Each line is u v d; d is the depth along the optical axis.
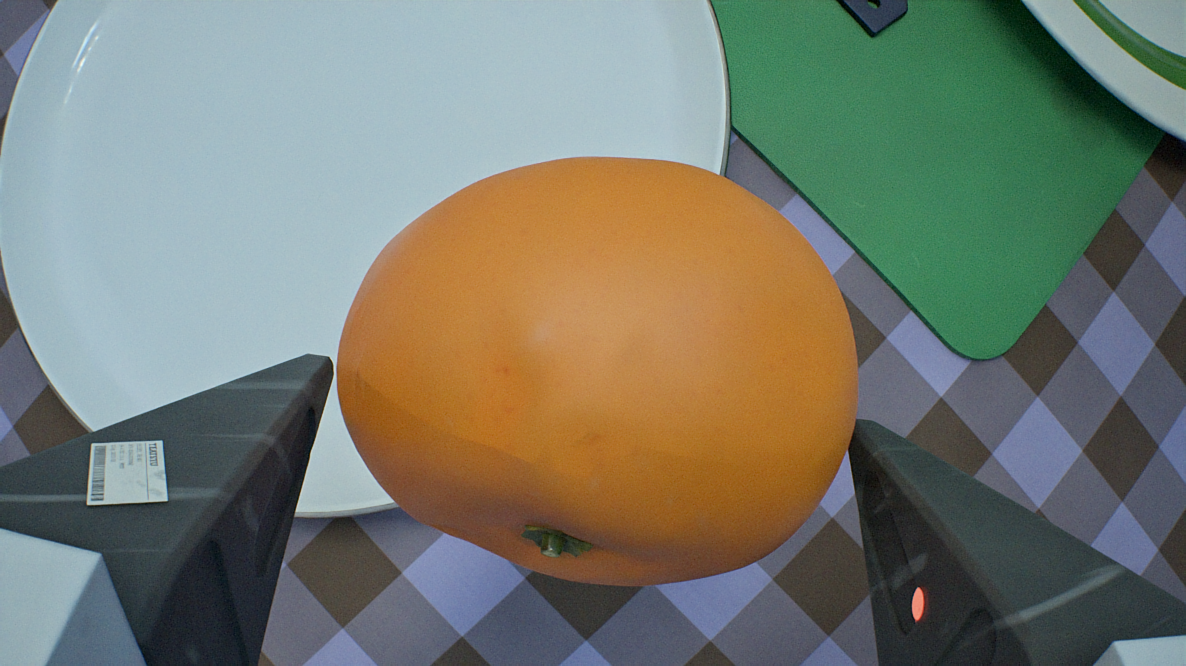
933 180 0.277
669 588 0.260
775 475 0.087
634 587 0.260
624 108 0.275
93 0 0.275
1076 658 0.062
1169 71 0.265
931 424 0.268
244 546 0.077
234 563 0.074
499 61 0.278
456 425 0.083
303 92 0.278
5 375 0.271
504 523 0.097
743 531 0.091
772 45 0.285
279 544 0.090
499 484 0.084
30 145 0.265
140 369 0.262
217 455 0.077
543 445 0.079
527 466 0.080
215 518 0.068
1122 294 0.275
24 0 0.296
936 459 0.104
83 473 0.068
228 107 0.277
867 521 0.106
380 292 0.090
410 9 0.282
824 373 0.089
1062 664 0.061
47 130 0.271
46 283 0.261
